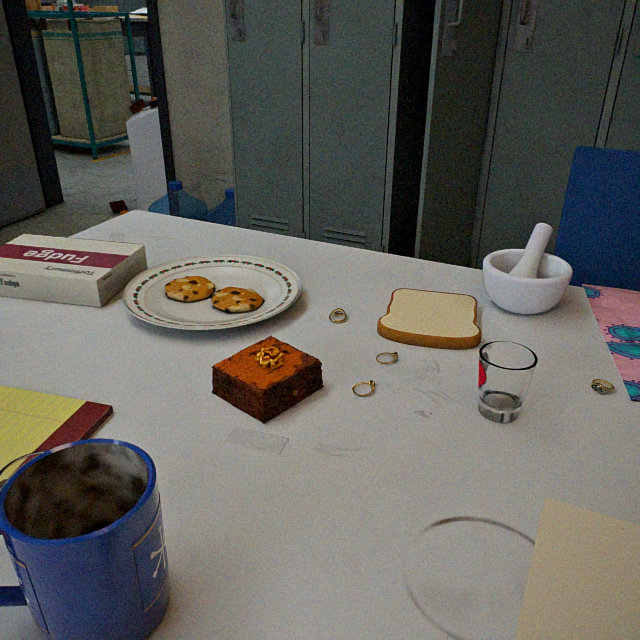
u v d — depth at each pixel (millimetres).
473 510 442
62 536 374
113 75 4509
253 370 548
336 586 385
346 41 1867
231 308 698
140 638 346
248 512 439
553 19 1612
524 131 1757
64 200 3590
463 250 1942
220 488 460
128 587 324
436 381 590
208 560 402
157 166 3014
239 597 378
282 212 2223
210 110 2700
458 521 433
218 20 2506
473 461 489
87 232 951
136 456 353
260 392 520
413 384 585
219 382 557
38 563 299
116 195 3685
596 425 531
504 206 1870
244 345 648
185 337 662
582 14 1580
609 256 1072
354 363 618
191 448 501
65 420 521
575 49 1619
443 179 1730
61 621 320
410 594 380
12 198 3186
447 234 1844
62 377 592
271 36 1963
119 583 318
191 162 2862
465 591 382
